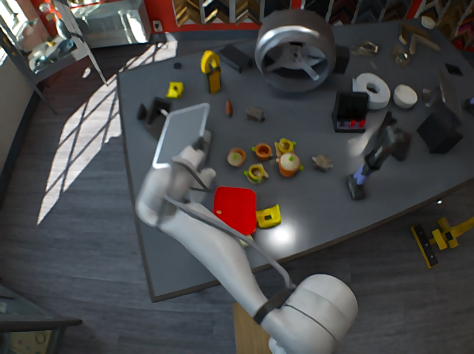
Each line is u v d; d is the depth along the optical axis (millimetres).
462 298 1497
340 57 948
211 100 1166
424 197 948
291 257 878
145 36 2336
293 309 322
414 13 2162
